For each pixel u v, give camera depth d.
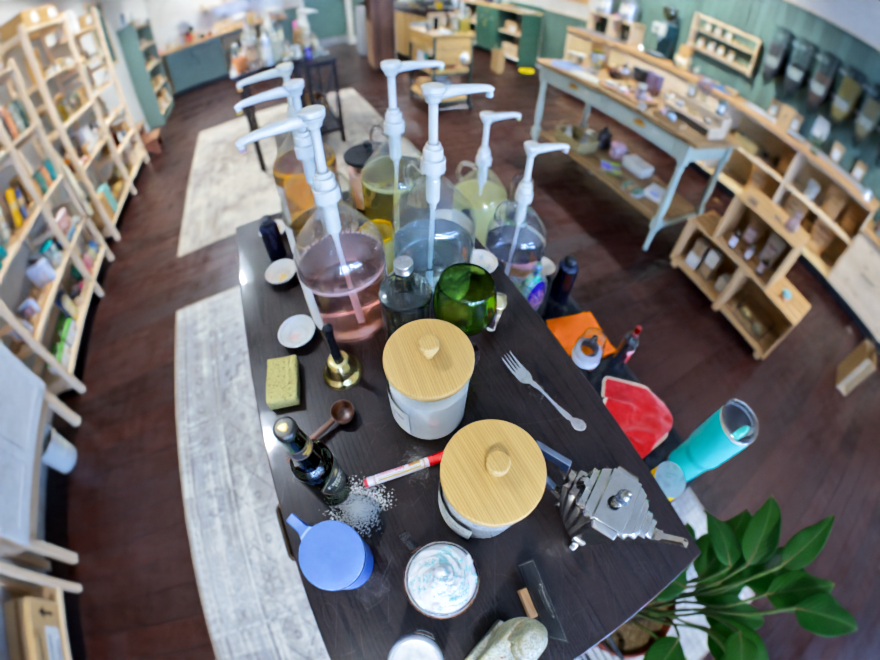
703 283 2.075
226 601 1.091
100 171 2.529
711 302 2.050
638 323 1.928
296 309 0.774
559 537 0.511
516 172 2.857
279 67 0.621
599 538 0.425
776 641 0.891
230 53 5.455
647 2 2.985
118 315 1.934
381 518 0.530
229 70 5.453
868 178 1.692
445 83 3.442
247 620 1.060
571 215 2.515
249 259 0.874
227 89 4.900
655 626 0.865
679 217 2.238
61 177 1.604
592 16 3.620
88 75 2.279
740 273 1.738
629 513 0.413
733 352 1.814
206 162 3.137
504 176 2.808
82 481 1.285
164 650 0.928
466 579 0.398
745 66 2.338
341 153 3.044
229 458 1.443
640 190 2.292
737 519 0.825
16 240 1.160
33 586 0.853
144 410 1.553
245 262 0.868
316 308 0.641
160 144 3.667
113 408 1.543
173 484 1.350
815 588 0.417
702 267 2.087
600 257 2.249
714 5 2.311
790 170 2.193
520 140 3.256
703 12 2.468
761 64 2.223
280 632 1.050
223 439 1.494
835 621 0.316
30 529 0.853
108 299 2.023
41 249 1.452
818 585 0.418
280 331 0.713
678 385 1.688
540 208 2.548
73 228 1.759
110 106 2.844
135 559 1.126
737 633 0.427
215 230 2.410
